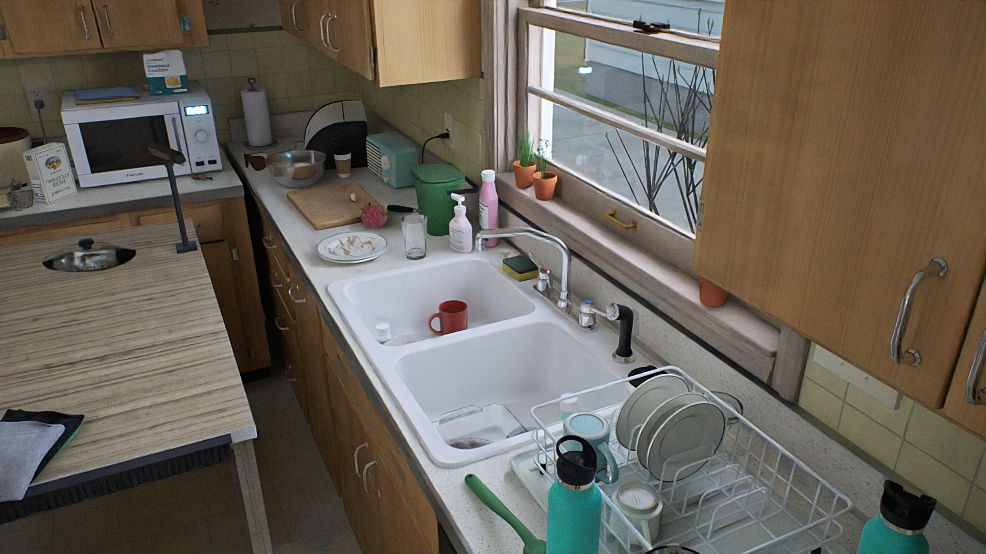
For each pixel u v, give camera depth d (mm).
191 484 2657
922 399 720
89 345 1834
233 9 3104
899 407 1150
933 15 637
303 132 3409
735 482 1162
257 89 3157
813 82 760
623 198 1848
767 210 851
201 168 2860
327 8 2409
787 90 791
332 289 1978
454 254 2194
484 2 2110
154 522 2495
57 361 1770
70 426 1496
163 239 2428
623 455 1368
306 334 2355
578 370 1743
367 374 1625
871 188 723
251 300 3007
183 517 2513
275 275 2718
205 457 1492
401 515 1621
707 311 1495
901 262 710
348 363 1824
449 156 2631
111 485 1427
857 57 709
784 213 829
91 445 1489
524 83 2159
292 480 2669
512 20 2107
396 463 1565
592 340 1731
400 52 2124
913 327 713
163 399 1626
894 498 895
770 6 790
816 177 780
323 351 2178
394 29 2091
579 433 1237
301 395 2772
